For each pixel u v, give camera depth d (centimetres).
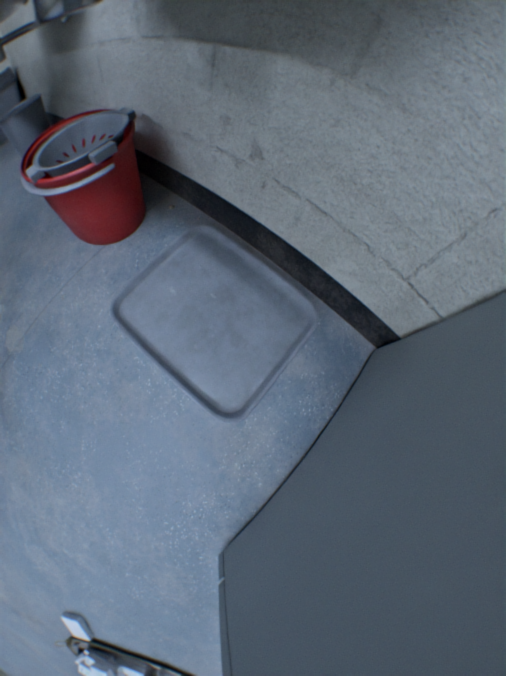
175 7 12.6
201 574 36.1
